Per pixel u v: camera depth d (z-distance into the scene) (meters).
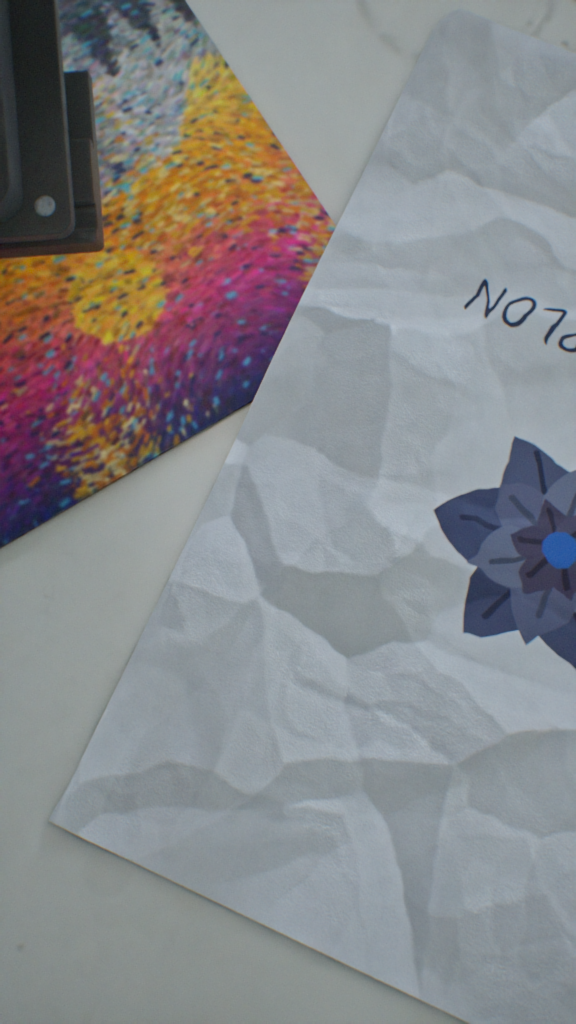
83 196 0.368
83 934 0.382
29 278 0.426
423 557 0.404
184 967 0.380
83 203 0.369
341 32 0.446
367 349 0.417
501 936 0.378
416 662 0.397
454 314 0.420
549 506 0.406
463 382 0.416
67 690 0.398
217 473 0.412
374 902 0.381
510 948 0.378
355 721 0.393
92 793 0.390
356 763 0.390
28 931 0.383
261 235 0.428
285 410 0.413
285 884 0.383
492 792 0.387
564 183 0.430
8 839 0.389
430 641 0.398
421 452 0.411
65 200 0.351
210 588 0.402
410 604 0.400
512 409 0.414
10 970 0.381
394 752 0.391
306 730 0.393
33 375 0.419
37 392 0.417
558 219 0.427
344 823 0.386
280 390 0.414
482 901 0.381
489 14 0.446
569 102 0.435
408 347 0.417
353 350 0.417
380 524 0.406
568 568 0.402
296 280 0.424
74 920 0.383
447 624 0.399
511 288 0.423
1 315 0.424
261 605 0.402
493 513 0.406
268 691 0.396
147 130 0.437
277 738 0.392
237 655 0.398
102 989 0.379
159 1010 0.377
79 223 0.371
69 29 0.446
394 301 0.420
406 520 0.406
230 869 0.384
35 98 0.350
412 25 0.446
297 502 0.408
